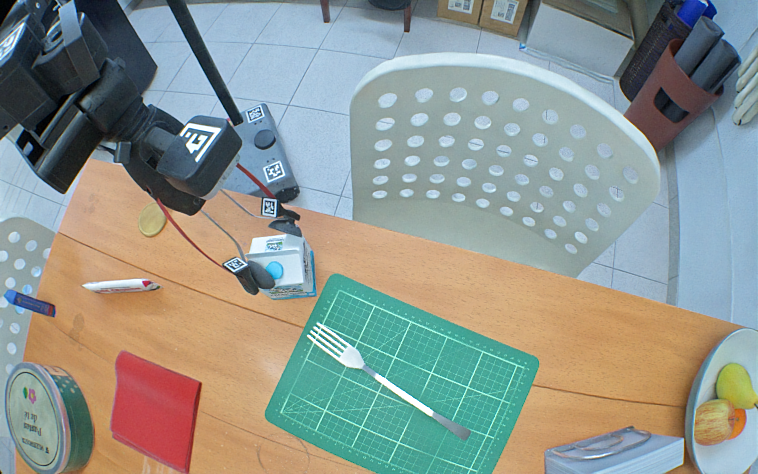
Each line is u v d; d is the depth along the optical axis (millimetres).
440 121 599
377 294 520
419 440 463
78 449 403
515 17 1508
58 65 149
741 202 881
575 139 547
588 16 1320
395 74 504
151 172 271
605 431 461
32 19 134
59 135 180
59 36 150
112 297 520
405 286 527
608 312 512
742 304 803
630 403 471
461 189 744
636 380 481
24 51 128
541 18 1407
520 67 501
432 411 462
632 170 1413
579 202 634
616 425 462
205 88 1542
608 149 1440
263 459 457
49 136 172
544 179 645
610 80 1555
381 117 576
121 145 232
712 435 375
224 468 450
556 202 670
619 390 478
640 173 497
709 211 1069
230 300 521
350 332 506
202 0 1767
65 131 183
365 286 523
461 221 816
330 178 1395
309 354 497
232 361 496
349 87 1518
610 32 1312
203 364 494
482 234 819
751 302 761
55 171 186
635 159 488
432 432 466
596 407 472
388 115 576
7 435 433
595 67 1538
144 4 1816
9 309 520
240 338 506
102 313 512
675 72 985
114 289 493
